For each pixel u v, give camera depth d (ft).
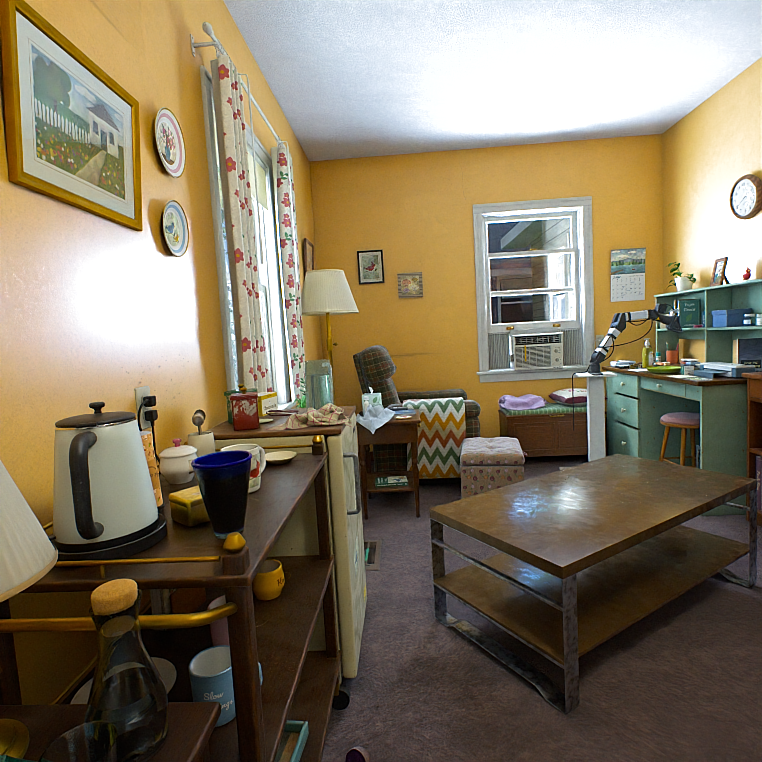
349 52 8.547
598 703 4.685
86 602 3.448
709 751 4.098
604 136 13.084
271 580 3.935
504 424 13.043
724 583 6.657
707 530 8.339
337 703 4.787
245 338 6.133
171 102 5.214
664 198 13.178
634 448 11.353
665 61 9.458
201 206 5.871
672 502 5.819
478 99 10.568
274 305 9.223
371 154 13.399
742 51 9.260
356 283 13.884
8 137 2.931
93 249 3.742
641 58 9.299
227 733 2.637
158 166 4.849
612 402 12.581
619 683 4.929
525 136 12.767
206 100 6.075
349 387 14.163
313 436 4.783
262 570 4.158
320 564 4.554
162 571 2.359
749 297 9.997
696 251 11.892
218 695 2.649
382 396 11.632
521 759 4.127
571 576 4.491
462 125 11.856
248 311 6.151
